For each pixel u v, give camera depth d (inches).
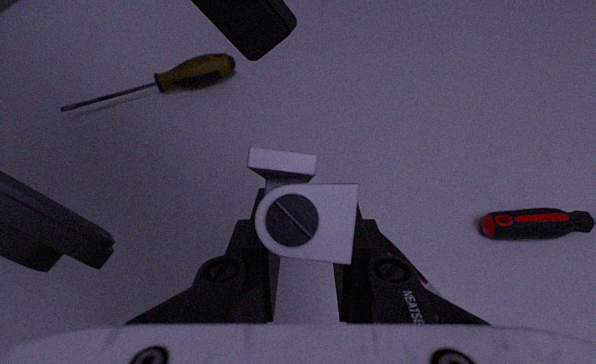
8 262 11.99
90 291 11.40
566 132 14.98
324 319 10.84
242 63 17.77
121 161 14.35
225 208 13.08
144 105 16.16
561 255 11.93
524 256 11.92
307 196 3.01
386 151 14.51
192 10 20.51
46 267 3.05
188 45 18.65
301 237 3.00
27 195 2.71
